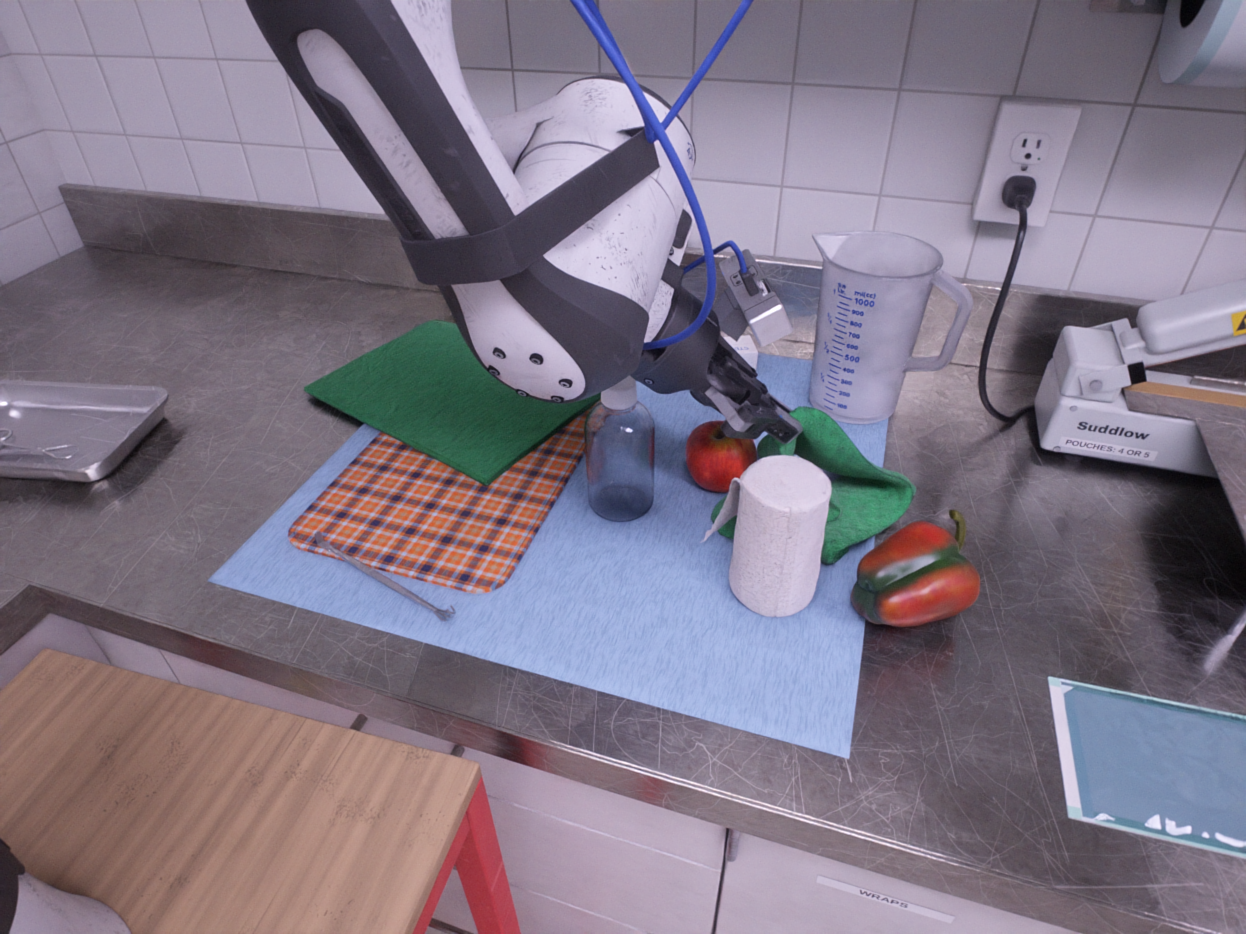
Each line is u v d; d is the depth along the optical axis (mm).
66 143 1190
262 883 461
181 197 1153
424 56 283
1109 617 611
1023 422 819
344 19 264
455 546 689
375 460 790
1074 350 726
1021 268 848
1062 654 584
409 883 459
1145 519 698
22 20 1078
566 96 414
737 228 927
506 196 329
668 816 613
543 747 542
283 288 1126
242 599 651
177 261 1217
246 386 917
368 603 644
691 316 546
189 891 458
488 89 923
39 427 859
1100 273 824
